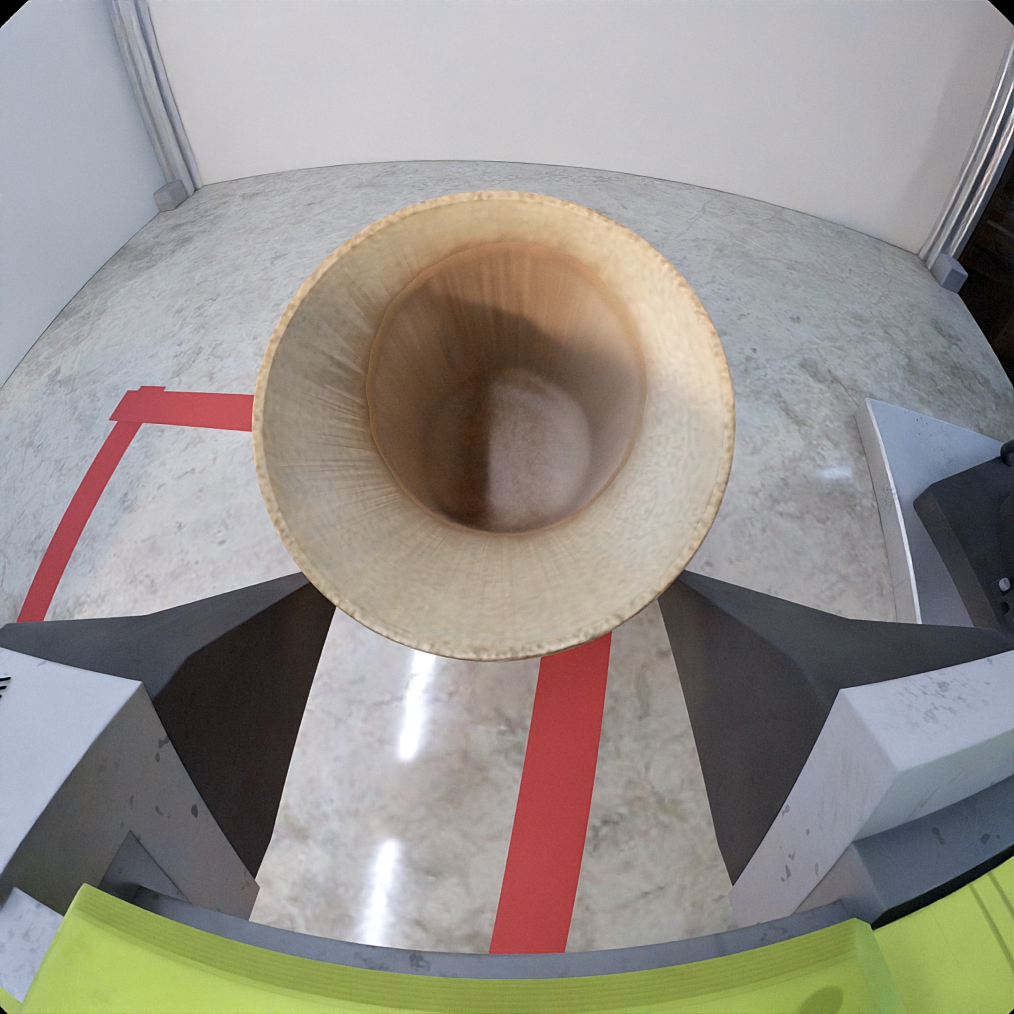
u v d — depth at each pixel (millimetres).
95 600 196
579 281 80
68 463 240
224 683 54
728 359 269
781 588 198
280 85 347
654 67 305
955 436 223
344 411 83
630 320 78
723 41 266
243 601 70
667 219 356
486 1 273
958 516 178
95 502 224
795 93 286
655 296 72
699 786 160
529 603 75
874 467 223
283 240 350
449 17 288
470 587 80
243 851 51
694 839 150
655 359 78
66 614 191
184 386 266
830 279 325
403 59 327
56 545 211
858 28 208
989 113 202
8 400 279
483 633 70
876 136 289
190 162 415
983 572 163
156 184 404
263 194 410
